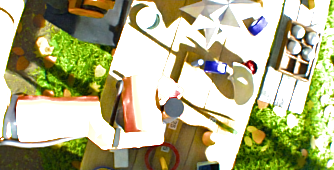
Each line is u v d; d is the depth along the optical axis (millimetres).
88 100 435
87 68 1807
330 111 2013
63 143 1792
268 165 1975
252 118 1942
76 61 1797
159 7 1088
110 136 428
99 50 1810
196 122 1103
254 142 1933
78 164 1808
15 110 380
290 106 1500
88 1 1437
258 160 1964
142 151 1108
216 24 953
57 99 420
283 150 1982
